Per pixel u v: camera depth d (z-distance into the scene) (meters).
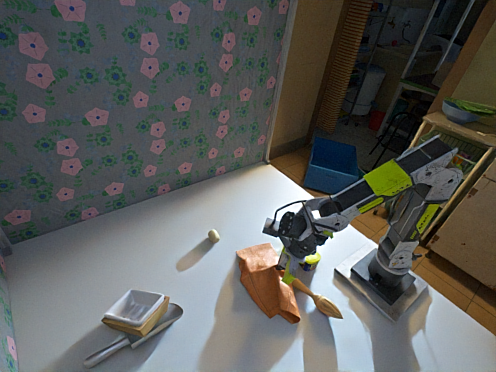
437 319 0.763
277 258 0.853
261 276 0.751
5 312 0.610
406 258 0.735
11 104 0.614
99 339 0.623
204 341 0.646
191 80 0.850
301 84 2.365
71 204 0.832
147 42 0.715
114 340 0.625
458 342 0.718
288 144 2.739
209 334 0.660
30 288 0.696
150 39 0.715
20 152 0.675
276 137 2.542
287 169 2.605
